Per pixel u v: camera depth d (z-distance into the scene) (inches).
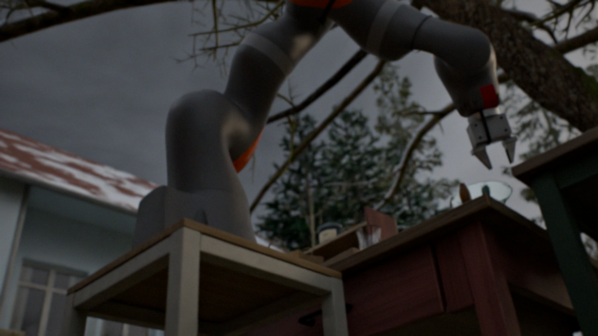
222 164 44.72
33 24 149.07
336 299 41.56
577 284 34.88
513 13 182.74
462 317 40.14
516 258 42.12
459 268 39.46
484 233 38.88
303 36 52.40
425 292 40.35
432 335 45.94
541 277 44.11
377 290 43.57
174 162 44.98
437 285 39.88
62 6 147.00
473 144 48.36
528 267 43.06
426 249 41.54
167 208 40.39
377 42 49.87
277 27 50.39
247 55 49.47
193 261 33.05
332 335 40.22
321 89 164.13
